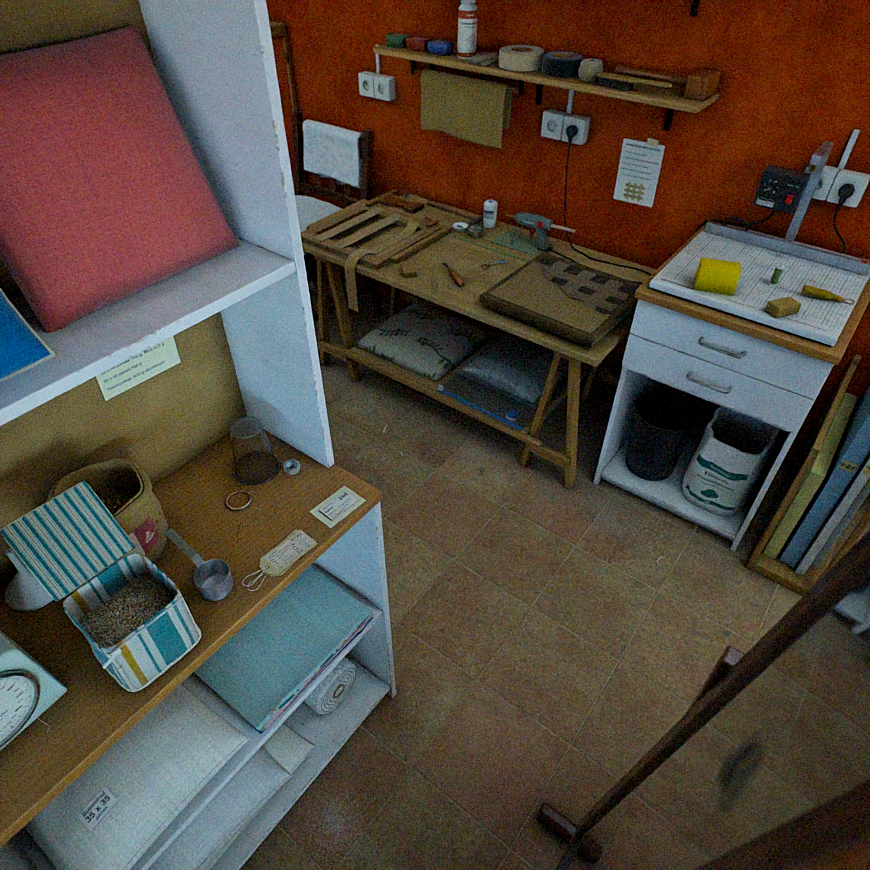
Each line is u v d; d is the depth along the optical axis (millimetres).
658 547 2194
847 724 425
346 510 1185
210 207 913
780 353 1691
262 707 1305
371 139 2727
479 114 2318
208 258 952
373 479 2430
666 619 1987
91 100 764
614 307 2043
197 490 1222
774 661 685
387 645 1599
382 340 2717
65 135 750
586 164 2328
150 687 932
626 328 2050
